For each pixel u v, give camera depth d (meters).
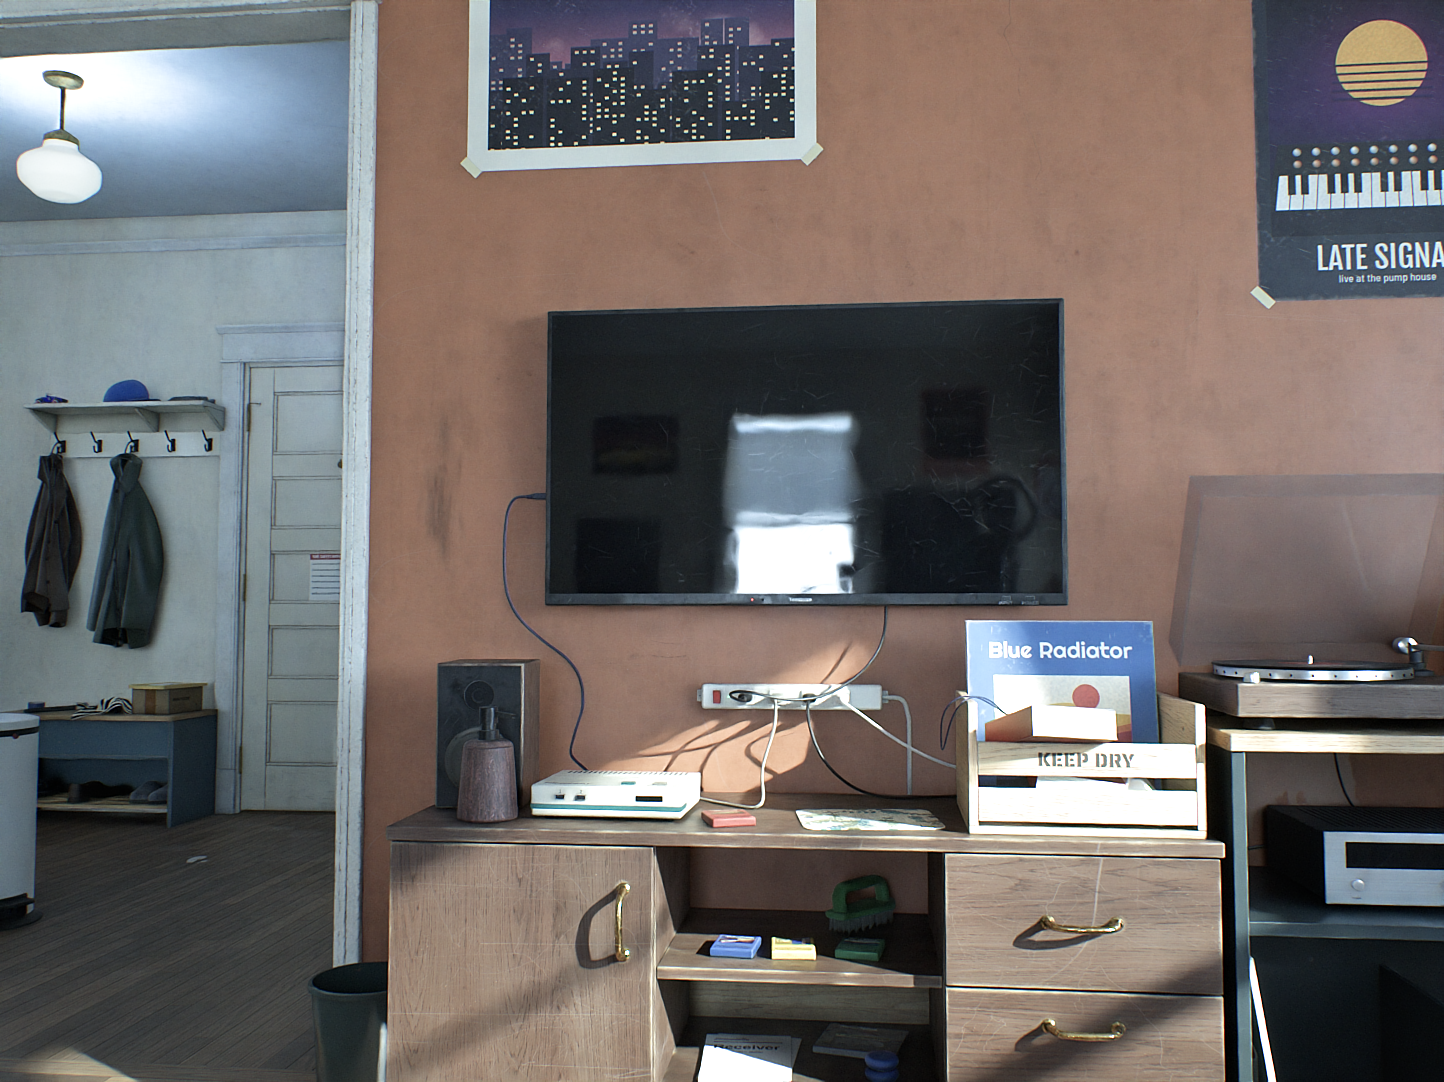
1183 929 1.795
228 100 4.409
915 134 2.357
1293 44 2.288
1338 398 2.245
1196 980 1.789
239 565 5.562
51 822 5.272
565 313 2.337
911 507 2.245
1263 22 2.297
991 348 2.246
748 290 2.375
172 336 5.675
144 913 3.698
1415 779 2.194
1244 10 2.303
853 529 2.254
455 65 2.465
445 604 2.404
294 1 2.481
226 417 5.602
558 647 2.375
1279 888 2.005
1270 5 2.297
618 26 2.432
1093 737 1.812
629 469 2.306
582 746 2.359
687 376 2.304
